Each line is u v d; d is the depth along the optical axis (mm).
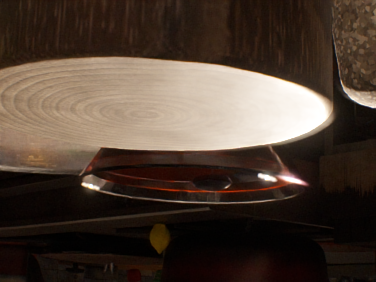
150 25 131
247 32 136
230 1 136
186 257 2468
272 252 2397
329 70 157
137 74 142
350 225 2278
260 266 2375
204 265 2414
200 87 149
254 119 171
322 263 2525
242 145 199
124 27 131
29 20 136
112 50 131
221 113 167
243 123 175
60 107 167
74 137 197
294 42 143
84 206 2546
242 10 137
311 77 147
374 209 2169
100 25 132
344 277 4391
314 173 2353
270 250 2398
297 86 145
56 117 176
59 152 603
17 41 137
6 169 600
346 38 363
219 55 133
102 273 4018
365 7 355
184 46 132
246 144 198
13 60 138
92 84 149
